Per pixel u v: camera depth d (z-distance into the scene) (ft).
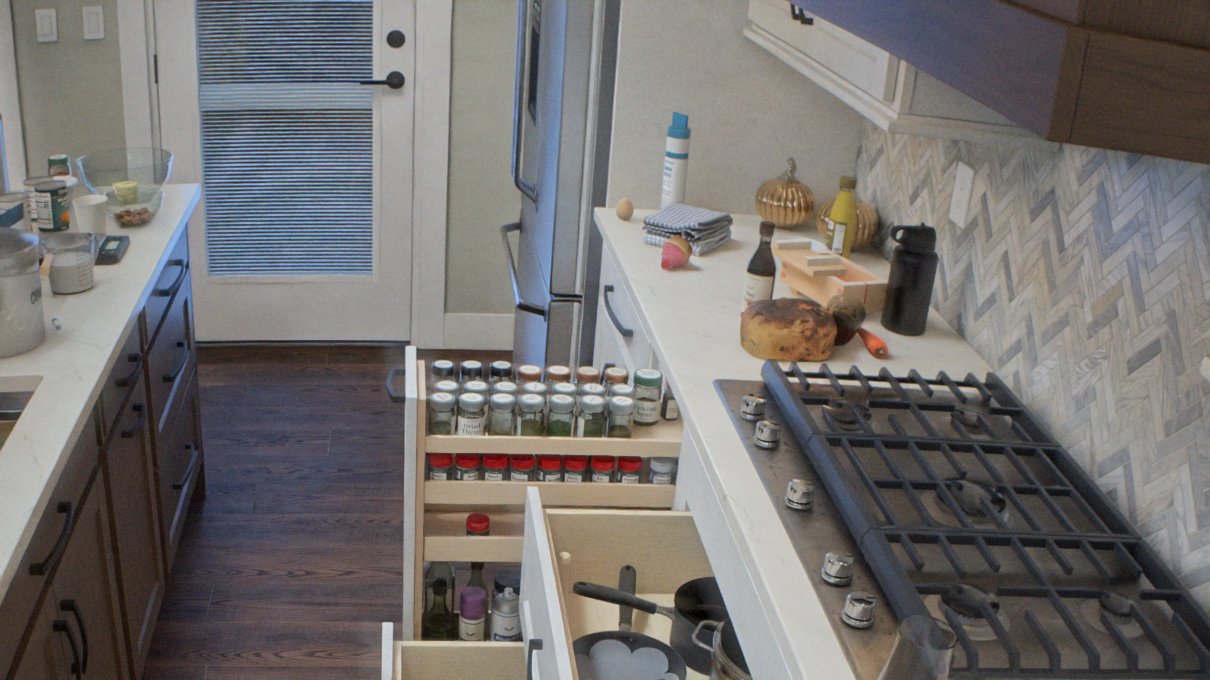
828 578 5.433
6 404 7.292
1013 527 5.919
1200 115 3.192
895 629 5.171
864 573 5.521
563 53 9.516
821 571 5.480
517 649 8.149
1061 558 5.408
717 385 7.133
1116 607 5.203
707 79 9.483
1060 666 4.802
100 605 7.920
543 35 10.801
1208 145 3.244
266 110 24.479
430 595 8.800
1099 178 6.137
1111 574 5.310
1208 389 5.313
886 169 9.199
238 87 13.774
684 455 7.331
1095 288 6.285
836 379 6.907
